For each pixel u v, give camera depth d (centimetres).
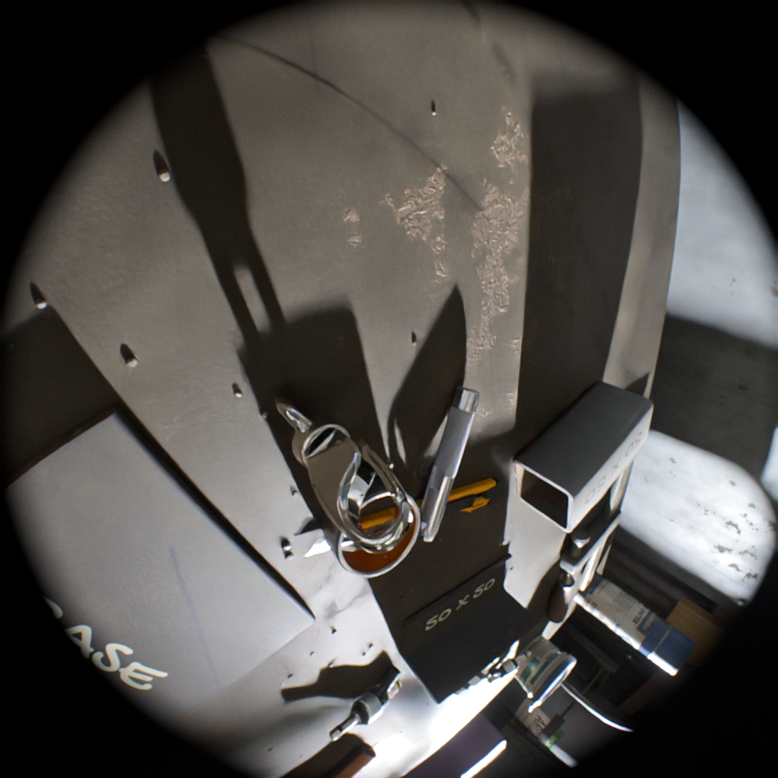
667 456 51.8
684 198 34.1
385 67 11.0
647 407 25.6
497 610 30.9
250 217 10.6
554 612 46.6
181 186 9.2
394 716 32.6
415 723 37.4
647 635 48.0
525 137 15.7
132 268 9.2
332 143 11.1
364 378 15.4
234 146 9.6
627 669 111.1
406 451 18.7
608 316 26.8
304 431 11.9
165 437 11.4
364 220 12.8
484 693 49.8
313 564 17.7
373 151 12.0
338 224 12.3
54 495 9.2
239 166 9.9
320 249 12.3
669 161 24.9
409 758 43.8
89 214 8.1
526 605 42.3
